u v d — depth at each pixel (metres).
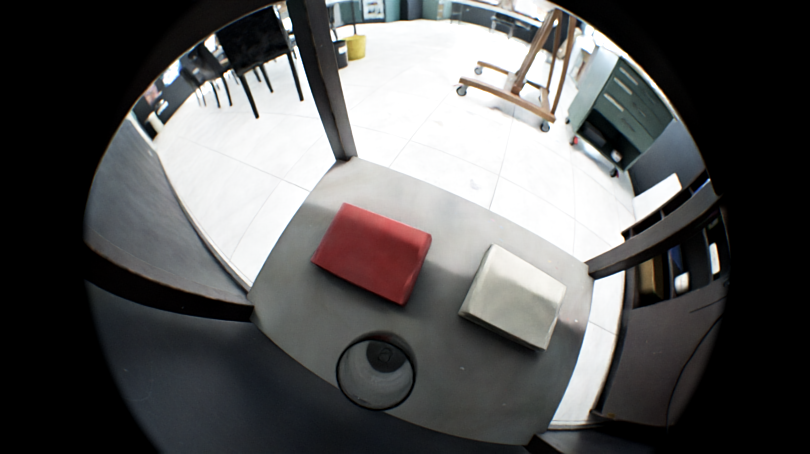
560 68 1.948
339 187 0.433
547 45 2.442
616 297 0.597
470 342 0.323
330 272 0.358
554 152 0.896
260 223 0.710
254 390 0.183
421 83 1.100
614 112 0.518
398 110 0.960
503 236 0.395
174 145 1.155
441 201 0.421
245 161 0.852
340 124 0.362
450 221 0.405
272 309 0.335
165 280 0.128
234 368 0.194
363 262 0.344
